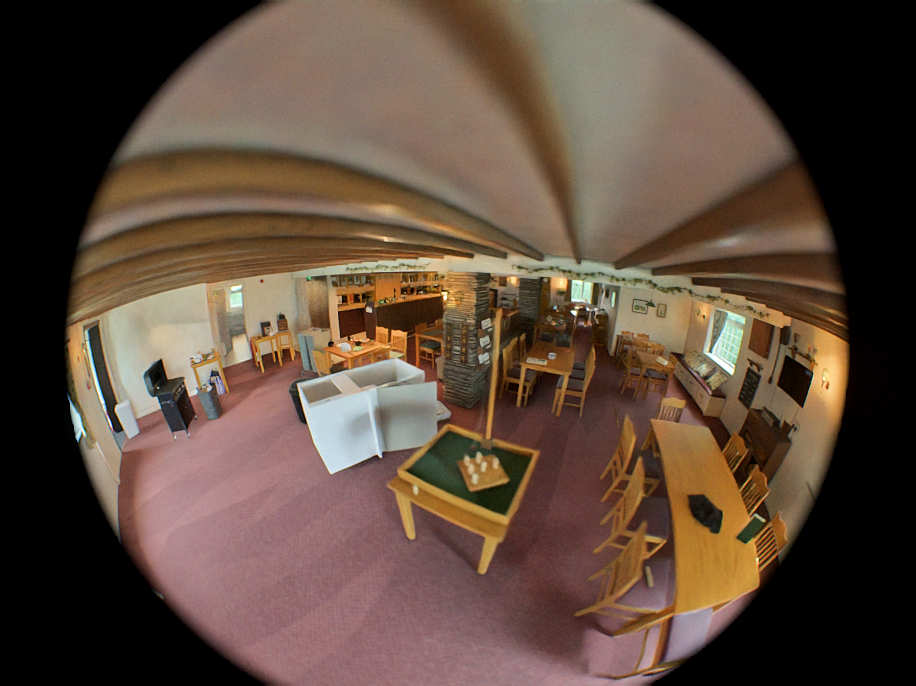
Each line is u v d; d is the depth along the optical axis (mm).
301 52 69
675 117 115
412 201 616
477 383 3592
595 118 201
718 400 2466
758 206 115
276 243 960
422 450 1524
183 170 116
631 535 1009
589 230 968
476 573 1196
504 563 1268
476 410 3454
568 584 993
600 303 10660
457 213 835
